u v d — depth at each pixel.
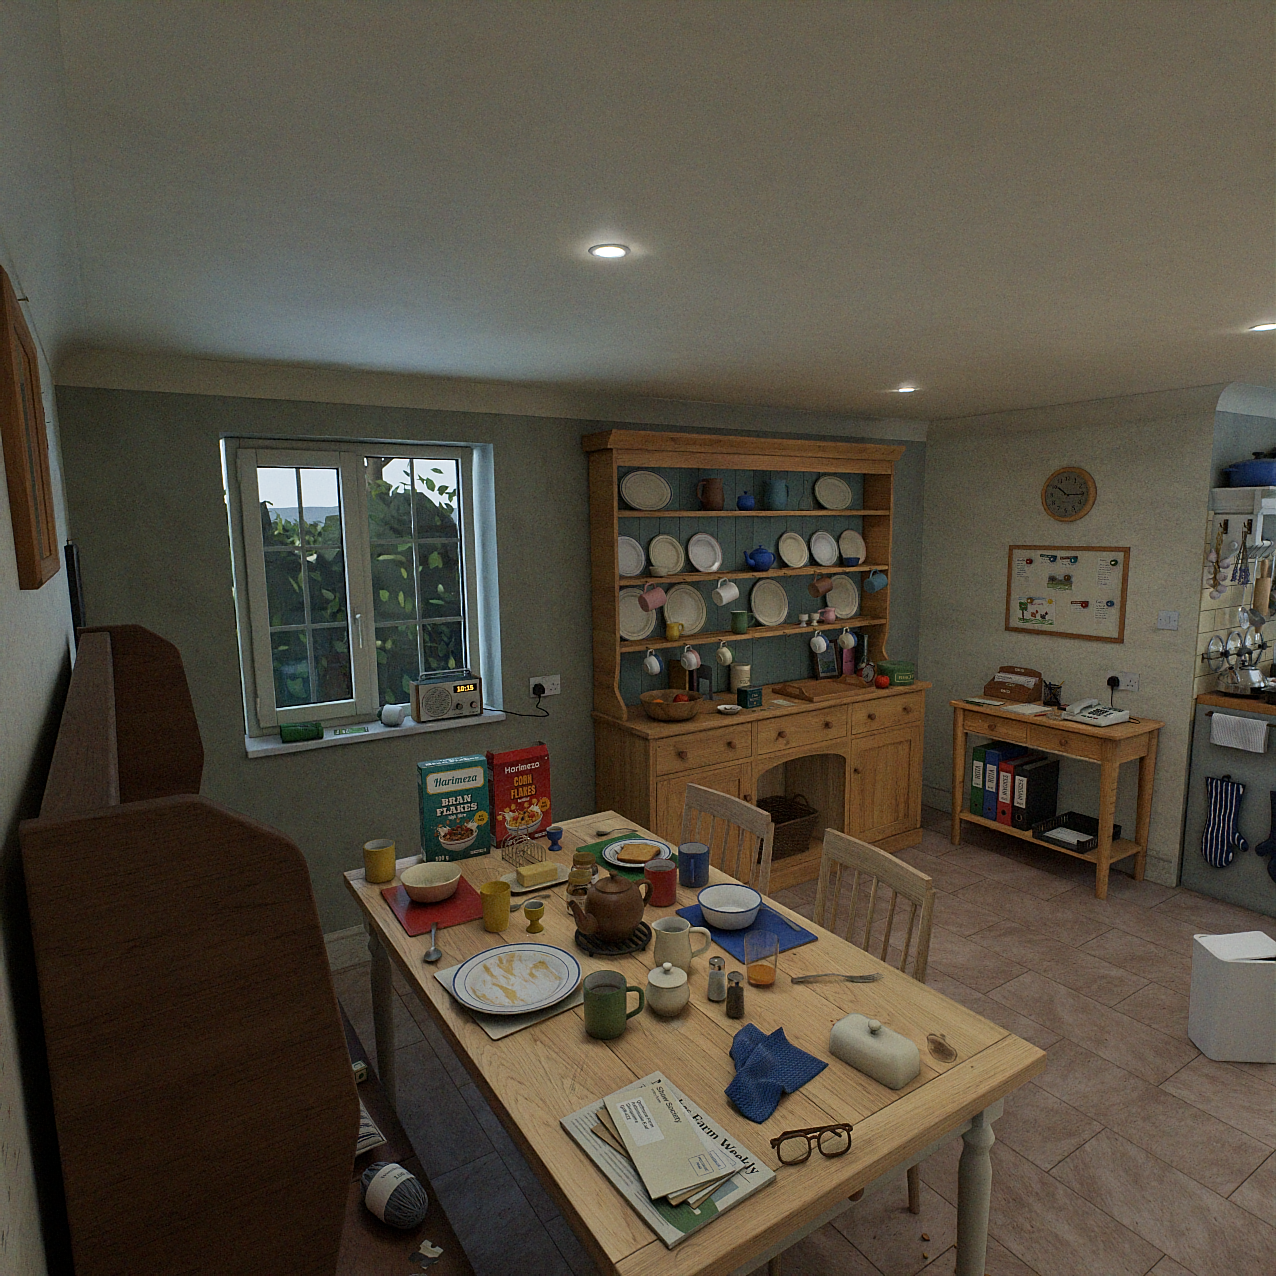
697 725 3.454
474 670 3.579
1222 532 3.545
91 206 1.397
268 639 3.091
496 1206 2.095
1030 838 3.999
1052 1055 2.655
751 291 1.966
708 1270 1.078
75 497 2.610
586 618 3.676
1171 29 0.928
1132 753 3.732
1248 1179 2.150
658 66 0.990
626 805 3.560
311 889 0.744
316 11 0.876
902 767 4.270
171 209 1.415
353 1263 1.432
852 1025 1.489
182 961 0.691
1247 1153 2.237
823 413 4.195
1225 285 1.966
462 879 2.238
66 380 2.560
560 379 3.137
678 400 3.693
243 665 3.075
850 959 1.817
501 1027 1.578
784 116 1.116
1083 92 1.063
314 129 1.136
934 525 4.782
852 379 3.220
